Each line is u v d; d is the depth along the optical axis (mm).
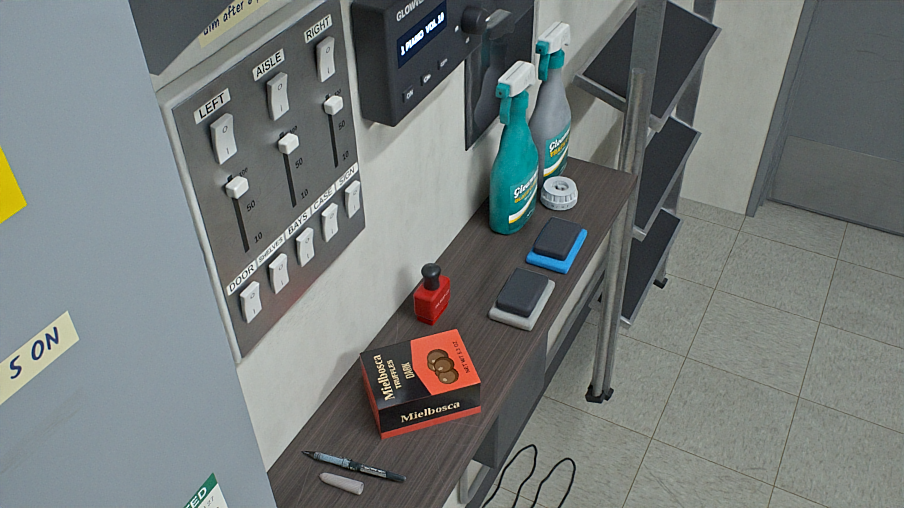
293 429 1030
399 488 978
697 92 1834
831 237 2693
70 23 431
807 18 2301
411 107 948
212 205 718
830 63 2455
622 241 1636
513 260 1270
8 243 438
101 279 506
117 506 586
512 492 2017
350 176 913
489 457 1695
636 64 1389
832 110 2538
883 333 2381
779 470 2051
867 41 2369
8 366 462
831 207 2734
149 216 526
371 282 1099
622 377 2275
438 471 995
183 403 618
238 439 703
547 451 2102
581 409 2197
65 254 475
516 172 1239
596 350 1865
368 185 1010
